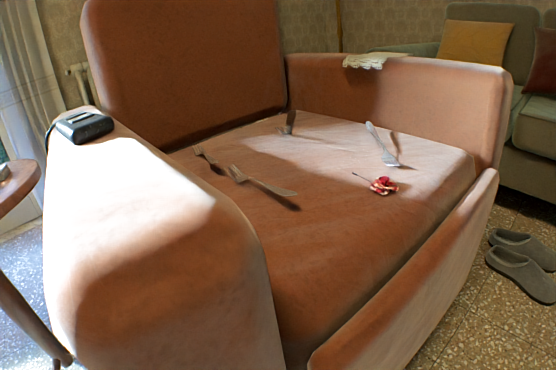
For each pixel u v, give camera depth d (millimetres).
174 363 131
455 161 473
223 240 139
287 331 267
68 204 165
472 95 482
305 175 480
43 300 880
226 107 753
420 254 334
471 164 485
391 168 467
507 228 927
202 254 132
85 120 302
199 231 137
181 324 126
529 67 1031
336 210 384
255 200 430
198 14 615
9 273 1020
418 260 324
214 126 754
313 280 290
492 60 1046
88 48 535
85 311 105
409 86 585
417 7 1587
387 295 289
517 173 878
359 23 1977
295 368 295
